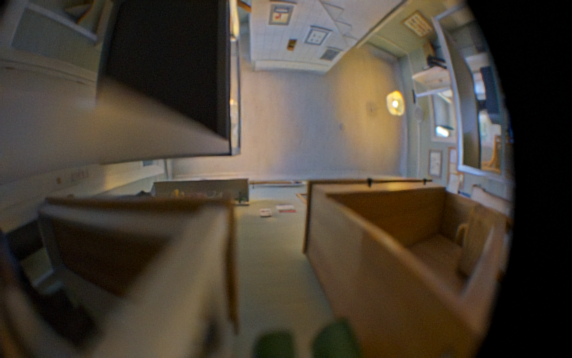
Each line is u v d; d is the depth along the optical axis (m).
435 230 0.426
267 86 2.561
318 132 2.607
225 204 0.285
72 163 0.055
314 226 0.582
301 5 0.970
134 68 0.678
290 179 2.672
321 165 2.702
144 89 0.696
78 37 0.669
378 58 2.091
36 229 0.427
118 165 0.095
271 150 2.752
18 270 0.119
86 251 0.362
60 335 0.115
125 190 1.719
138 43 0.648
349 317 0.274
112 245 0.336
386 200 0.450
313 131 2.615
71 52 0.659
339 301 0.338
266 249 0.795
